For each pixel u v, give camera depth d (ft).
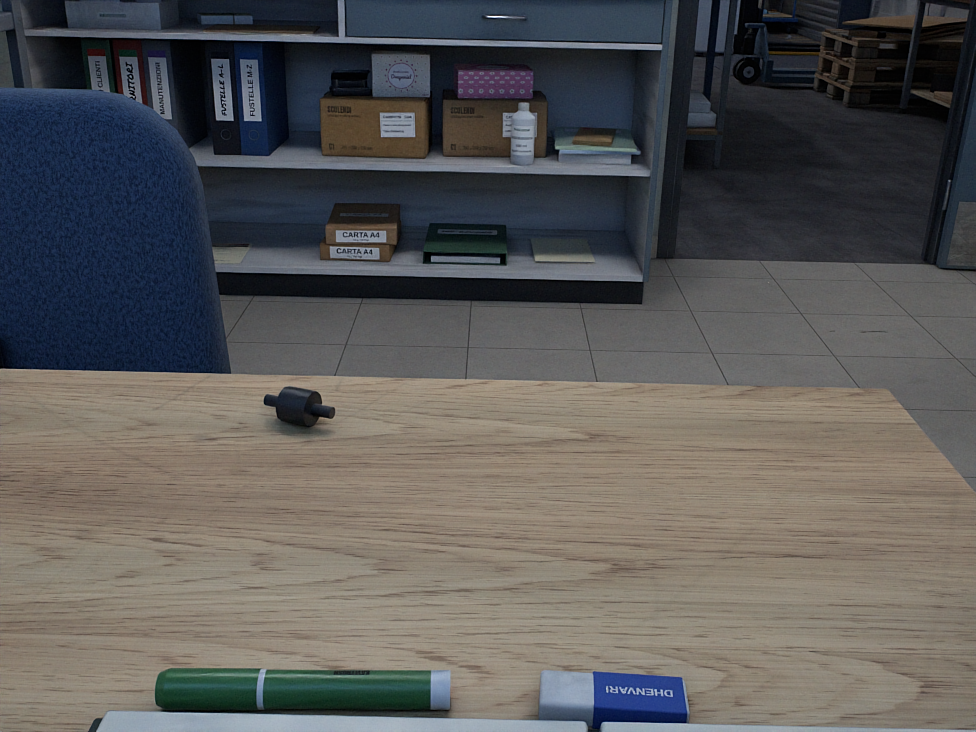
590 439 2.189
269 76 9.701
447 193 11.262
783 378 8.584
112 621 1.587
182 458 2.073
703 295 10.505
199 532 1.824
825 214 13.675
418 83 9.763
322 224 11.385
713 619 1.624
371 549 1.785
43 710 1.406
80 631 1.563
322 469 2.044
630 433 2.219
